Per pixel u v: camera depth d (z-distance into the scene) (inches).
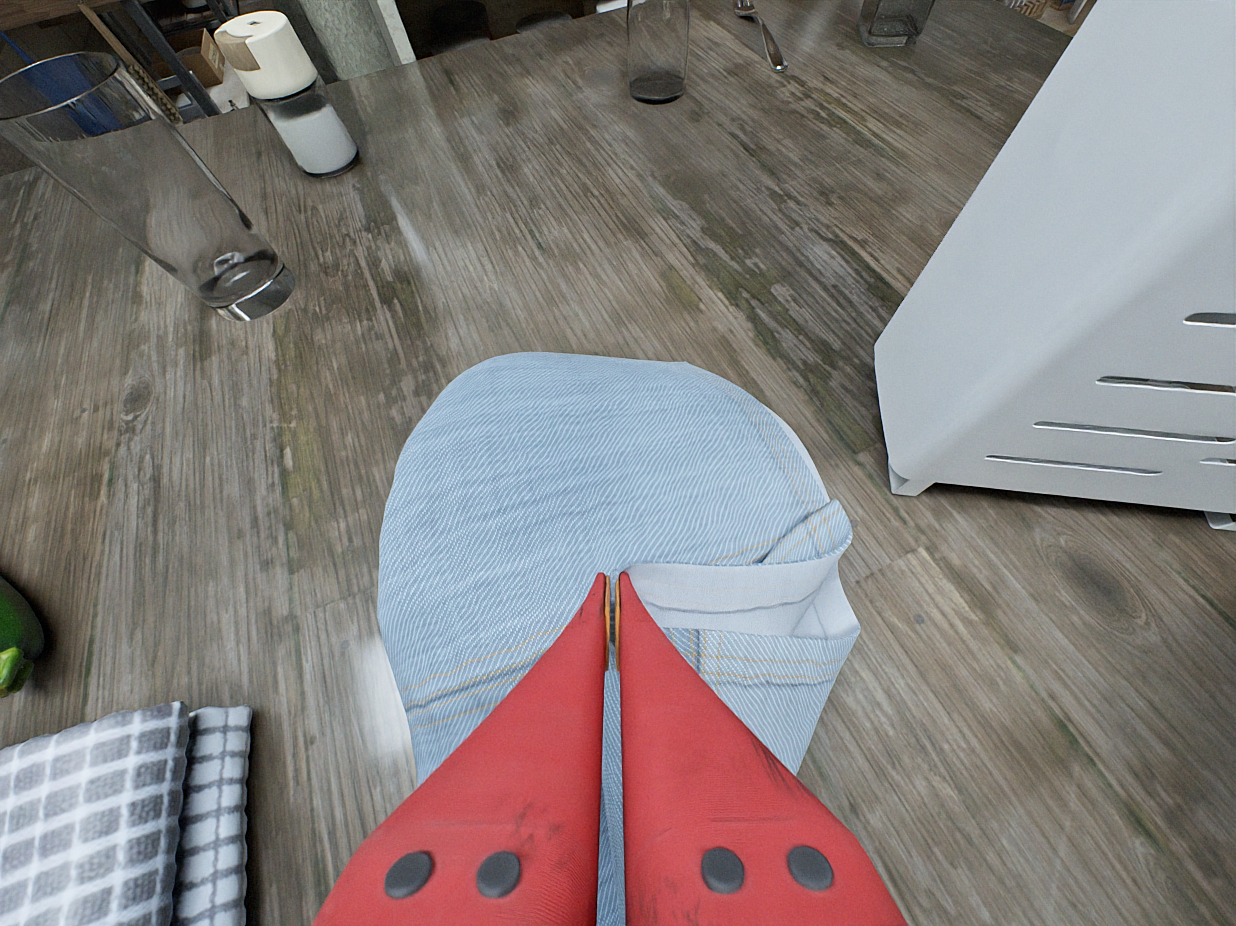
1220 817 7.22
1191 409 6.30
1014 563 9.26
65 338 13.86
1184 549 9.19
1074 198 5.38
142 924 5.74
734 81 18.75
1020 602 8.91
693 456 7.77
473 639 6.28
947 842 7.29
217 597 9.83
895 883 7.10
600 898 6.82
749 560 7.11
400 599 6.32
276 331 13.47
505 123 18.18
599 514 6.97
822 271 13.39
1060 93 5.77
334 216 15.94
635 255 14.14
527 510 6.79
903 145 16.08
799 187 15.27
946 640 8.67
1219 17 3.95
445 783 2.26
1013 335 6.24
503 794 2.18
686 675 3.30
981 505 9.86
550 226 15.02
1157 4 4.54
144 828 6.16
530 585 6.46
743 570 6.07
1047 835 7.26
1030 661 8.42
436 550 6.41
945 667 8.46
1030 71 17.98
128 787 6.26
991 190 7.01
